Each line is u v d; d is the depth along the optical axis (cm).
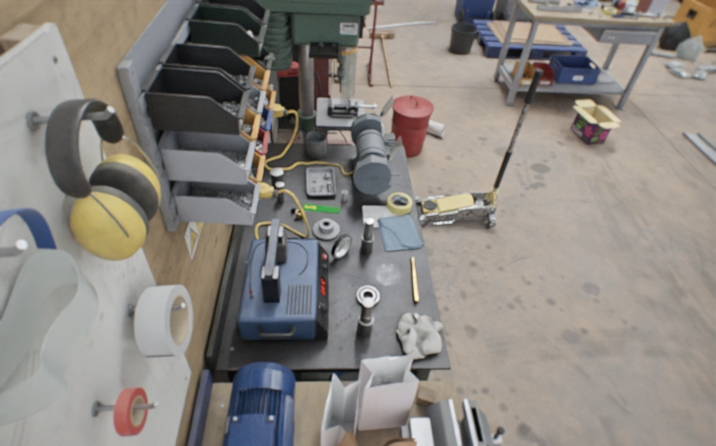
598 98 468.4
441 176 357.2
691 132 430.3
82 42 62.3
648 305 275.6
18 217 44.7
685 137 423.0
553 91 439.1
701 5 569.4
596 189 356.5
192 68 87.1
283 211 186.5
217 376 195.4
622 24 390.6
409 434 114.4
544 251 303.9
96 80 66.5
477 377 234.8
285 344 142.3
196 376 123.6
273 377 116.4
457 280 280.9
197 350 124.3
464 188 347.8
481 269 288.7
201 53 95.0
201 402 119.6
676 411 227.7
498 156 381.6
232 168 90.1
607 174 372.0
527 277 286.3
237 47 107.2
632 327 263.2
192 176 91.1
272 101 133.8
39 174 48.0
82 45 62.3
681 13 596.3
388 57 510.3
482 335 253.3
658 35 403.0
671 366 245.9
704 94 490.5
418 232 182.4
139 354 75.9
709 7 603.5
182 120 82.1
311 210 187.8
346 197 191.8
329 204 191.5
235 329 145.1
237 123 83.0
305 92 230.6
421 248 176.0
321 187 197.1
